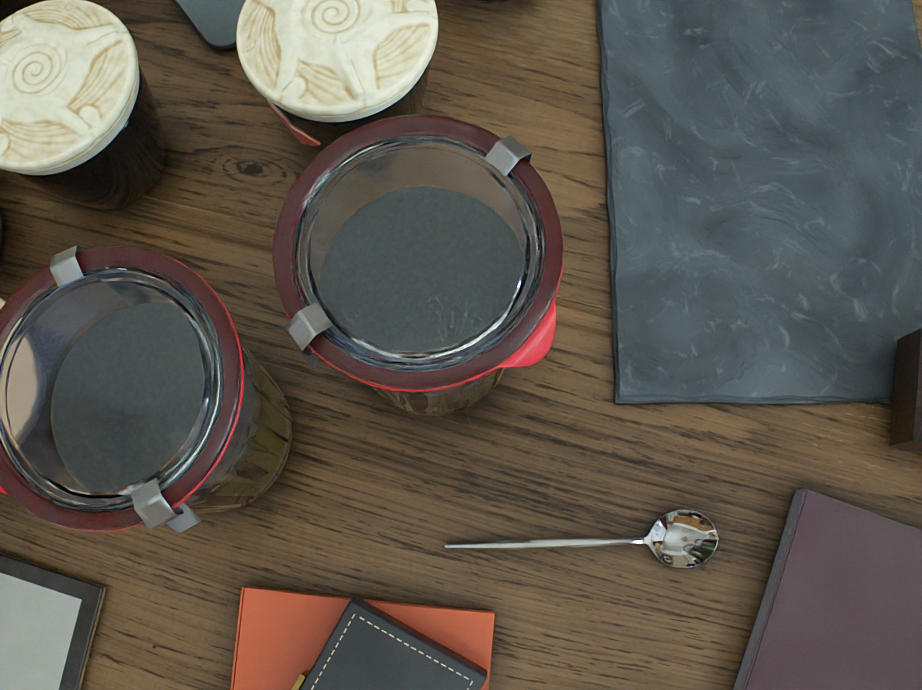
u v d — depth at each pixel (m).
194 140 0.471
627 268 0.438
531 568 0.406
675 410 0.423
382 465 0.420
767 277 0.434
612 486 0.415
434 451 0.421
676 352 0.425
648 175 0.451
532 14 0.486
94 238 0.456
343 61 0.359
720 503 0.411
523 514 0.413
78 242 0.456
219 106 0.476
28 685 0.390
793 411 0.421
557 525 0.411
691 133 0.457
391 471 0.419
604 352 0.432
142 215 0.459
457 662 0.364
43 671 0.391
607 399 0.426
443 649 0.374
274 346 0.438
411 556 0.408
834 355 0.422
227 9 0.486
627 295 0.434
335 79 0.362
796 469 0.413
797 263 0.436
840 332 0.425
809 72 0.466
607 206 0.452
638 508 0.411
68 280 0.289
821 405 0.421
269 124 0.471
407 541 0.410
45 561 0.411
